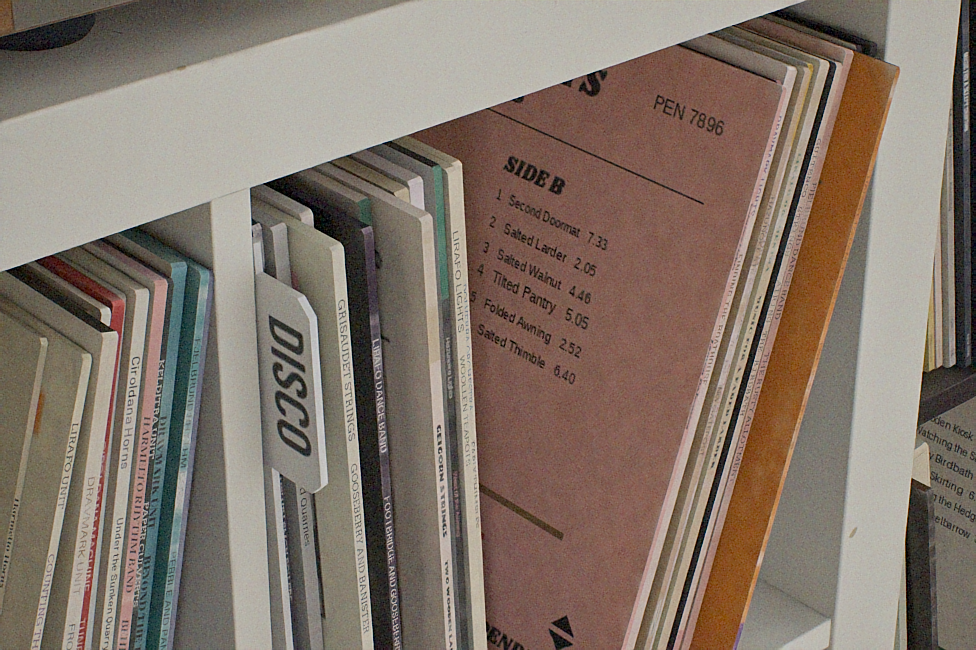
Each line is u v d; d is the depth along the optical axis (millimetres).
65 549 783
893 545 1159
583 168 1052
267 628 883
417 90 829
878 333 1083
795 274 1026
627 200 1034
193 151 771
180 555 837
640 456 1029
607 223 1042
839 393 1096
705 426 1026
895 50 1012
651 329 1024
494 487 1094
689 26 915
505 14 845
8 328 781
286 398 828
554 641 1067
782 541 1160
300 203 839
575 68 880
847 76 1001
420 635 925
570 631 1060
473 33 837
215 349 817
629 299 1033
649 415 1025
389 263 844
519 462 1082
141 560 828
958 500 1552
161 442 819
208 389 830
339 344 820
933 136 1055
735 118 990
